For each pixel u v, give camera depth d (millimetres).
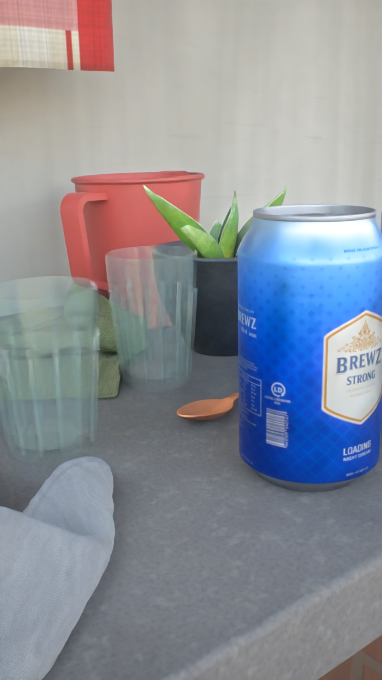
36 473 326
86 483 282
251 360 293
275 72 778
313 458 288
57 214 651
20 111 607
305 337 274
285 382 282
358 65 859
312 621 233
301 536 268
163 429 373
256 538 268
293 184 833
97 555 239
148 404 409
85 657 207
